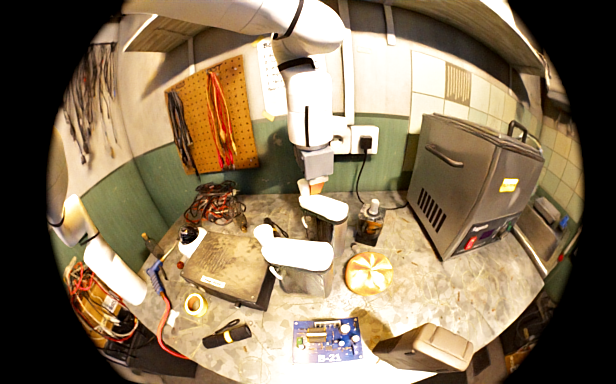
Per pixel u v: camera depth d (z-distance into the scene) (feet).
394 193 1.866
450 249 0.845
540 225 0.702
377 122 1.487
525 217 1.090
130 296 0.500
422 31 0.832
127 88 0.999
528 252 0.566
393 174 1.803
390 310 0.752
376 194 1.876
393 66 1.141
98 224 0.879
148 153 1.713
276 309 0.827
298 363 0.520
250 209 1.772
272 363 0.509
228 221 1.597
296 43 0.459
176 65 1.054
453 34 0.723
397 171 1.777
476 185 0.631
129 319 0.631
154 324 0.488
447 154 0.899
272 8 0.254
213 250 0.990
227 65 1.134
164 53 0.901
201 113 1.407
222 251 0.988
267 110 1.465
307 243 0.770
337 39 0.437
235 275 0.826
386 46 1.028
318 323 0.674
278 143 1.670
